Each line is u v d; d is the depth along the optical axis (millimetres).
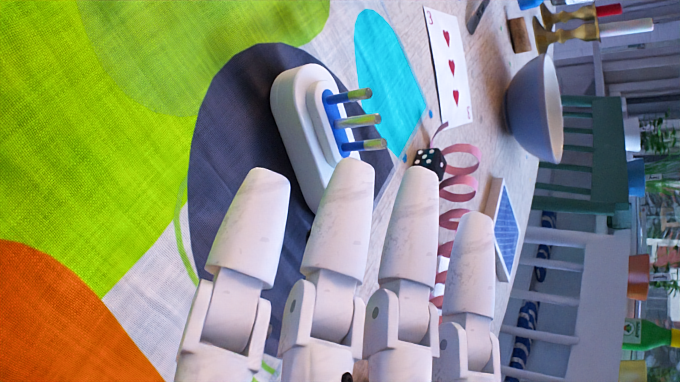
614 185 651
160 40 115
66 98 93
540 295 564
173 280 117
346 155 155
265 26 150
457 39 304
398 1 235
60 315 88
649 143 1003
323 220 88
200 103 127
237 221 77
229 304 69
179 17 120
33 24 84
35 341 82
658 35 1931
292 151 152
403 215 99
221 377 60
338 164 98
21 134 83
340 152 152
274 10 153
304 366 69
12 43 80
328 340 79
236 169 138
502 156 389
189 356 61
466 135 310
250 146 143
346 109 188
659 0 1852
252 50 145
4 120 80
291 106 141
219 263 72
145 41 111
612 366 431
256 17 146
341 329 78
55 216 90
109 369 97
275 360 148
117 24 104
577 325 507
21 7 81
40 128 87
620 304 486
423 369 79
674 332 605
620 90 1346
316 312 77
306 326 74
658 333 621
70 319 91
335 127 149
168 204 117
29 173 85
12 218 81
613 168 689
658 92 1243
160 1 115
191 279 122
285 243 155
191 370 59
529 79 356
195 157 125
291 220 158
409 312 87
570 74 1513
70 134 94
